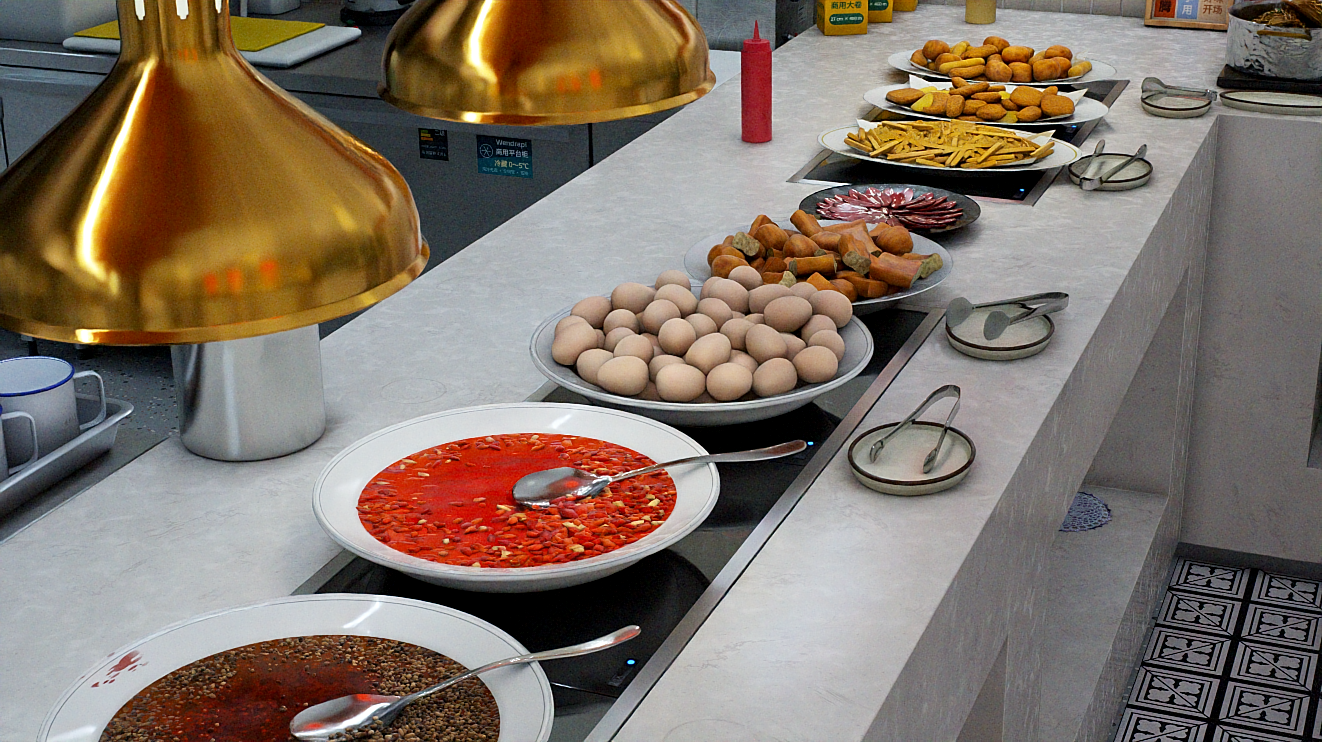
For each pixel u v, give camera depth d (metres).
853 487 2.116
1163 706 3.400
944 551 1.974
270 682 1.645
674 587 1.912
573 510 1.929
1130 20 4.310
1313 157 3.522
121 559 1.983
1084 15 4.365
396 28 1.744
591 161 4.173
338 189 1.244
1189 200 3.318
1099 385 2.643
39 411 2.136
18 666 1.788
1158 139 3.401
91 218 1.192
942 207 2.974
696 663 1.777
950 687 1.975
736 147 3.389
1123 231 2.927
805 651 1.794
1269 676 3.487
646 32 1.686
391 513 1.941
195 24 1.235
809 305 2.328
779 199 3.102
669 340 2.239
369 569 1.955
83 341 1.186
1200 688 3.453
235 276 1.185
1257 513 3.793
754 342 2.232
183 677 1.652
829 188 3.067
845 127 3.388
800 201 3.090
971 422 2.274
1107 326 2.642
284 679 1.649
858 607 1.869
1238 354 3.699
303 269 1.205
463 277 2.774
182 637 1.691
